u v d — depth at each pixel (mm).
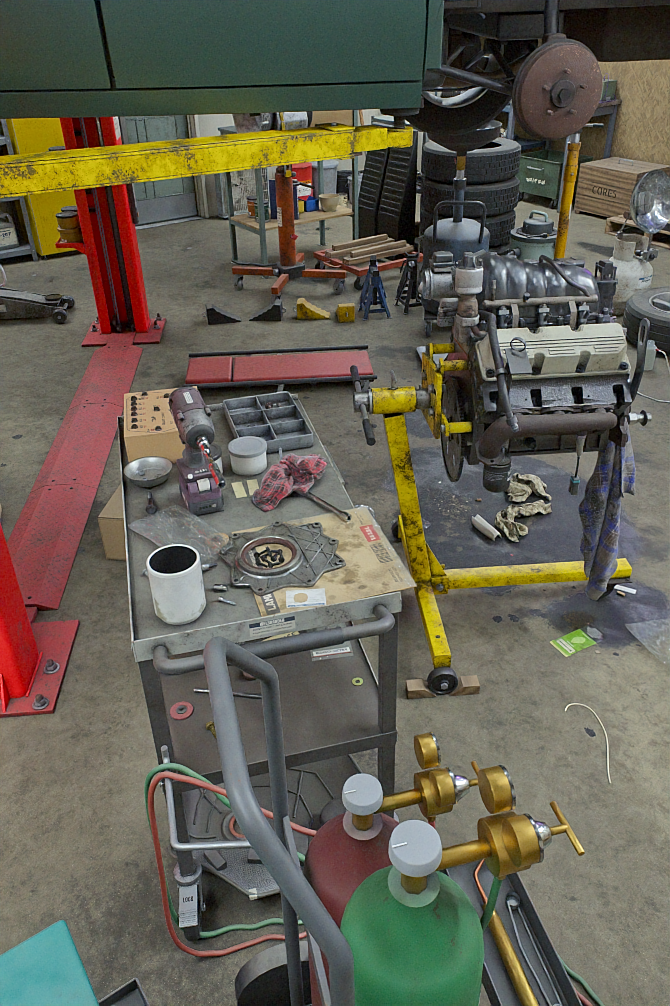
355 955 959
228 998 1737
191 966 1794
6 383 4446
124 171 2112
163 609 1463
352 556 1650
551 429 2049
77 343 4928
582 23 2910
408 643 2638
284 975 1616
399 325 5085
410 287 5220
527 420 2042
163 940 1843
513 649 2605
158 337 4947
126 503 1843
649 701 2411
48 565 2979
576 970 1772
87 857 2020
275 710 1163
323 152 2350
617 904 1893
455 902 973
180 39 2151
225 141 2206
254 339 4934
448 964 934
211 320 5145
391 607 1540
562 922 1859
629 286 4982
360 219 6476
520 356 1950
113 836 2066
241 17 2130
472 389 2195
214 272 6096
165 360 4682
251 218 6040
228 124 7253
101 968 1796
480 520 3183
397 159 6036
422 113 3738
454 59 3635
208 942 1836
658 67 6815
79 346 4886
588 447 2351
